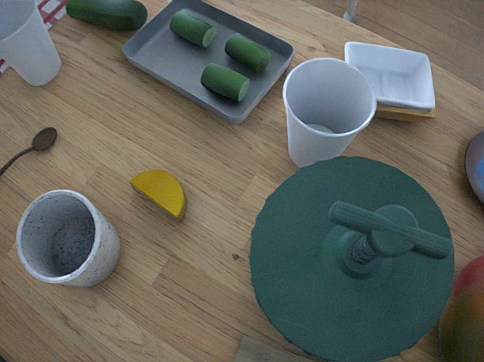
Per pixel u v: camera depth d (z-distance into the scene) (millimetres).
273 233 321
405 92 472
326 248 314
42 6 580
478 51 1555
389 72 486
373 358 281
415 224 229
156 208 449
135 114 496
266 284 306
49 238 416
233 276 419
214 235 436
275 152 471
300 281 306
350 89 396
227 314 404
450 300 349
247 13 556
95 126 491
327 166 342
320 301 300
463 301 330
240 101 496
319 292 302
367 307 297
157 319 403
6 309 405
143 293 413
